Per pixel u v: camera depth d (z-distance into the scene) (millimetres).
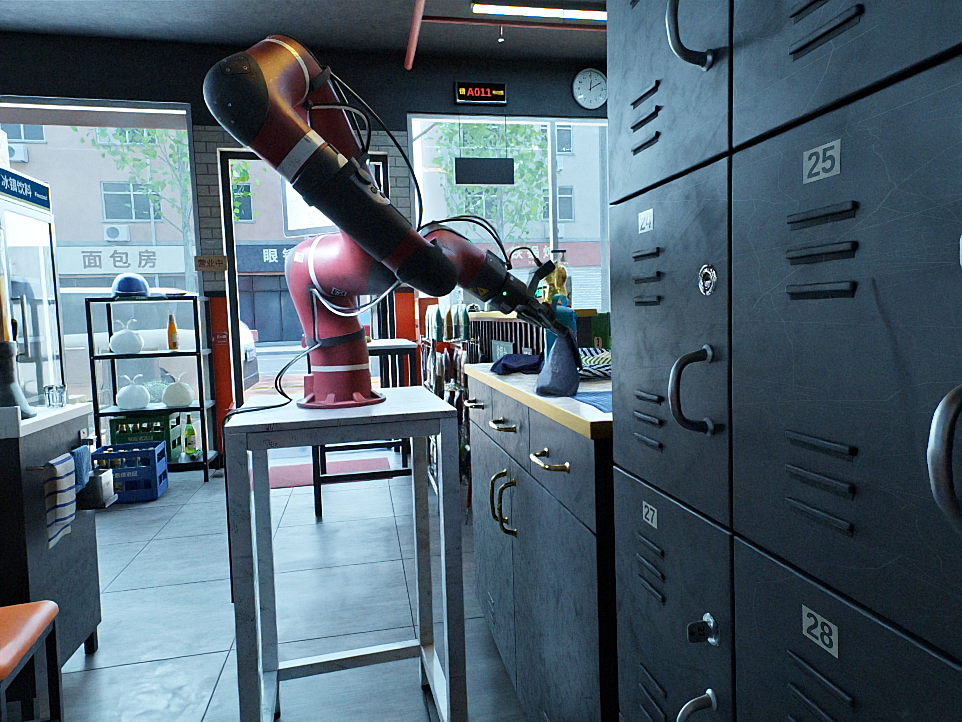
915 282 426
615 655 1025
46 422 1781
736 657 654
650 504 832
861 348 473
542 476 1298
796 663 556
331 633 2140
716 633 686
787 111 541
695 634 694
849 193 478
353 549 2896
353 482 4061
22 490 1658
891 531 455
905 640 449
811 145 515
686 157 704
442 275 1063
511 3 3898
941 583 419
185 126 4899
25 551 1668
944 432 364
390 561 2740
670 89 733
